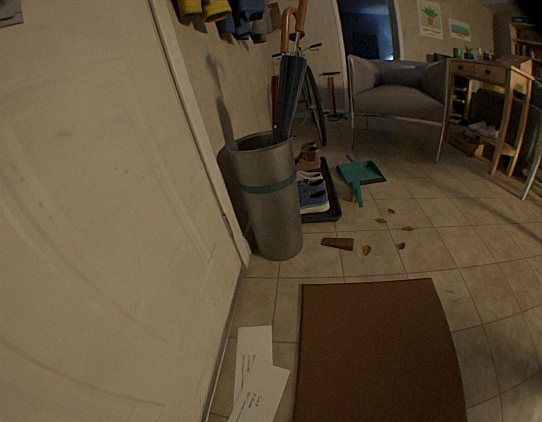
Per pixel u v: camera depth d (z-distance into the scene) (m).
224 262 0.584
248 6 0.444
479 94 0.880
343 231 0.787
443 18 1.020
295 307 0.592
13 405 0.057
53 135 0.137
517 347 0.231
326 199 0.865
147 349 0.267
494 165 0.772
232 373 0.475
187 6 0.276
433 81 0.768
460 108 1.744
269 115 1.508
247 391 0.430
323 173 1.180
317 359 0.454
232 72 0.687
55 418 0.094
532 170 0.451
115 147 0.227
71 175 0.168
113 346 0.208
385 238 0.704
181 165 0.391
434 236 0.641
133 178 0.265
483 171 0.872
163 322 0.312
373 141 1.492
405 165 1.093
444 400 0.262
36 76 0.094
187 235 0.406
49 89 0.117
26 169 0.114
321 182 0.971
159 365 0.285
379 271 0.607
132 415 0.200
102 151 0.207
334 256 0.704
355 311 0.526
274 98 0.457
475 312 0.382
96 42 0.153
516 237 0.468
